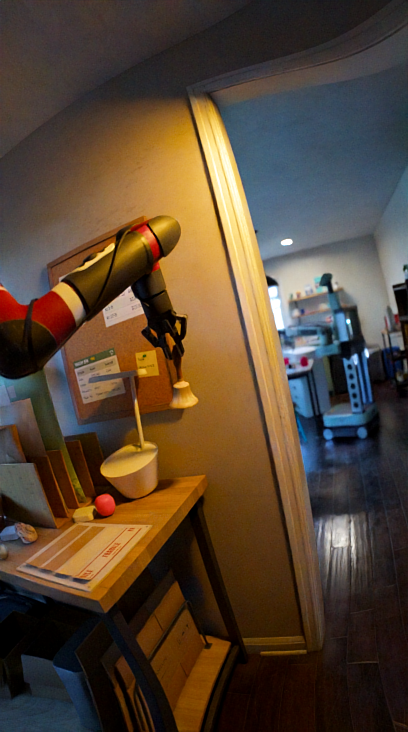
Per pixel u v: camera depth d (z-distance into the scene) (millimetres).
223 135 1018
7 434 922
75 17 817
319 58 837
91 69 986
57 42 863
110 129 1100
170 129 1037
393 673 917
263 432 1084
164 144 1051
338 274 6079
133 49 952
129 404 1195
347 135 2022
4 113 1045
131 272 664
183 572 1248
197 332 1103
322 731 829
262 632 1194
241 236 1012
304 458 3523
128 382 1185
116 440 1244
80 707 836
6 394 876
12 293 1323
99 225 1157
